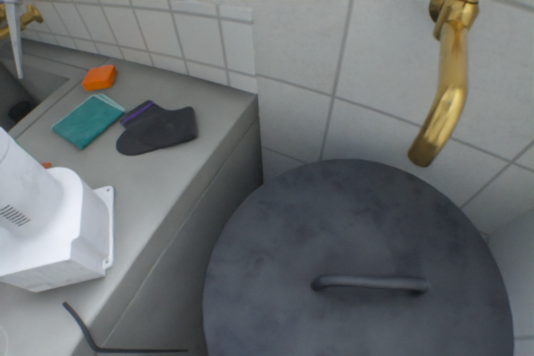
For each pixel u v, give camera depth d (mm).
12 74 759
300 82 439
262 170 713
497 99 295
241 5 371
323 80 414
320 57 384
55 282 297
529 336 295
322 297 285
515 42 240
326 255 312
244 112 482
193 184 411
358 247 314
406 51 314
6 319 288
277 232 334
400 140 430
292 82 447
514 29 232
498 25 237
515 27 230
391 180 371
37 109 519
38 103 860
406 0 268
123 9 466
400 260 303
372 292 285
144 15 458
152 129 449
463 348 247
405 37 301
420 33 288
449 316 265
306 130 523
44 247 265
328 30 344
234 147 499
